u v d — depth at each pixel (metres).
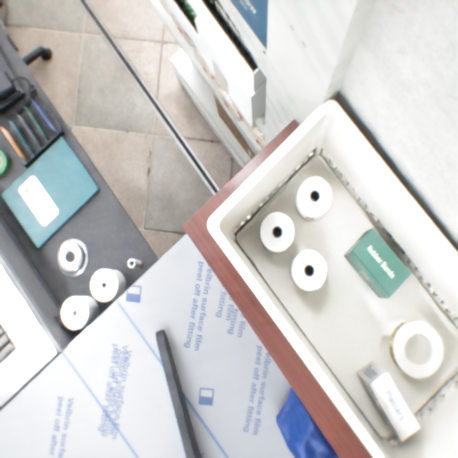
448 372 0.787
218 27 0.918
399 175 0.689
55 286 1.385
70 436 1.209
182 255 1.204
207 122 2.128
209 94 2.021
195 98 2.056
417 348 0.794
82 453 1.211
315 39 0.566
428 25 0.430
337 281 0.811
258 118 1.176
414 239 0.704
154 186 2.151
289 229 0.766
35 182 1.399
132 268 1.373
